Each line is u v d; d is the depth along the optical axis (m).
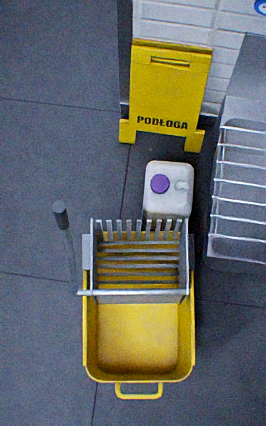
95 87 2.491
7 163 2.427
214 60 1.965
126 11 1.753
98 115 2.469
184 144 2.452
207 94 2.211
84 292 1.800
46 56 2.515
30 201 2.400
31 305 2.326
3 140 2.445
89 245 2.007
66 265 2.356
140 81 2.053
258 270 2.242
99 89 2.490
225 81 2.094
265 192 2.408
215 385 2.280
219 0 1.637
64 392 2.267
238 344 2.310
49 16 2.550
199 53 1.882
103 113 2.471
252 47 1.830
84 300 1.986
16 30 2.536
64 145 2.444
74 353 2.295
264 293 2.347
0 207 2.394
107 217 2.393
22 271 2.349
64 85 2.491
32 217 2.389
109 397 2.266
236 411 2.262
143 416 2.255
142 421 2.251
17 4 2.560
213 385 2.280
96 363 2.179
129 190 2.414
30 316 2.318
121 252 2.088
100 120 2.465
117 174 2.425
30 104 2.474
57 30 2.538
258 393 2.276
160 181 2.136
